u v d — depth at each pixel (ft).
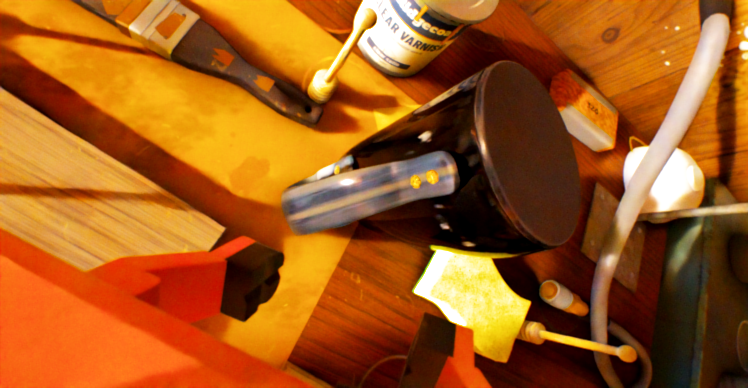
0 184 0.589
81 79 0.717
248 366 0.171
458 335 0.288
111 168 0.667
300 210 0.677
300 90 0.888
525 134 0.566
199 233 0.717
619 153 1.586
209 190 0.793
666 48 1.357
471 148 0.501
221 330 0.757
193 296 0.289
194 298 0.290
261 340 0.789
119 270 0.243
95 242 0.637
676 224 1.774
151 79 0.776
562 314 1.242
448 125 0.539
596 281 1.002
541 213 0.550
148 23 0.748
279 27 0.937
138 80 0.764
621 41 1.412
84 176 0.646
